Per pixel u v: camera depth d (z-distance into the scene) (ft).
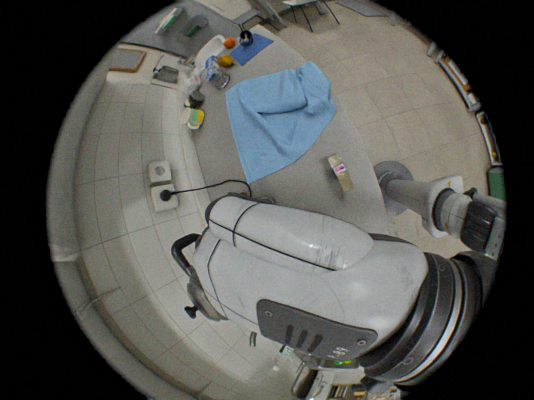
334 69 2.653
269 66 0.978
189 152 1.663
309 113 0.897
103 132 0.526
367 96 2.542
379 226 0.913
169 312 0.859
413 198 1.380
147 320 0.611
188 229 1.452
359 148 0.870
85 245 0.331
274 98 1.035
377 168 2.909
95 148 0.467
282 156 1.168
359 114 2.852
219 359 0.925
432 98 1.291
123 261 0.679
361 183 0.926
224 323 1.308
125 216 0.821
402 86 1.792
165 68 1.047
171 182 1.396
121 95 0.602
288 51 0.830
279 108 1.020
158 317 0.729
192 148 1.721
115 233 0.682
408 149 2.409
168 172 1.266
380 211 0.891
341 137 0.914
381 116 2.551
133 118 0.901
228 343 1.173
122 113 0.722
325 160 1.020
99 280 0.363
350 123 0.849
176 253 0.591
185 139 1.631
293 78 0.894
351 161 0.925
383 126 2.617
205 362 0.770
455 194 0.535
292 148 1.067
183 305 1.029
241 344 1.301
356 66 2.275
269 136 1.139
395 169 2.658
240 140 1.343
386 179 2.626
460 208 0.443
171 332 0.740
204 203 1.704
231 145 1.423
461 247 1.543
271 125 1.148
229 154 1.462
